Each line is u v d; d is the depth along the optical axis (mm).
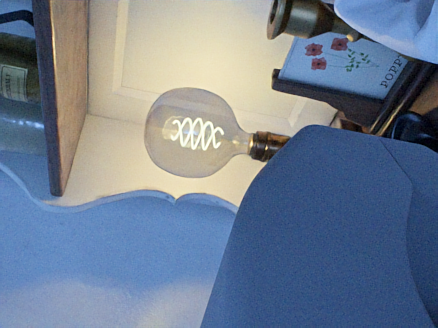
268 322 60
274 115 806
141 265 996
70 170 766
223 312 64
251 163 839
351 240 76
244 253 69
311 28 414
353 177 95
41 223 1000
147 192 783
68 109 652
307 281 67
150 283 981
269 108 794
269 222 75
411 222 100
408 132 494
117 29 683
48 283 943
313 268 69
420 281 99
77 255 981
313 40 530
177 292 983
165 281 989
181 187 789
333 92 573
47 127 611
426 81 530
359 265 72
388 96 570
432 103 510
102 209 1041
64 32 546
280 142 697
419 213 98
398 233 81
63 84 591
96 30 685
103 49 711
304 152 101
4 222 986
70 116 676
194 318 963
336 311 64
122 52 721
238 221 77
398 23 253
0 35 608
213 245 1049
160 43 706
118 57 726
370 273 71
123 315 940
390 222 83
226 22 670
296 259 70
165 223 1053
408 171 104
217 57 719
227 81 754
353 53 540
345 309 65
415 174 103
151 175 789
